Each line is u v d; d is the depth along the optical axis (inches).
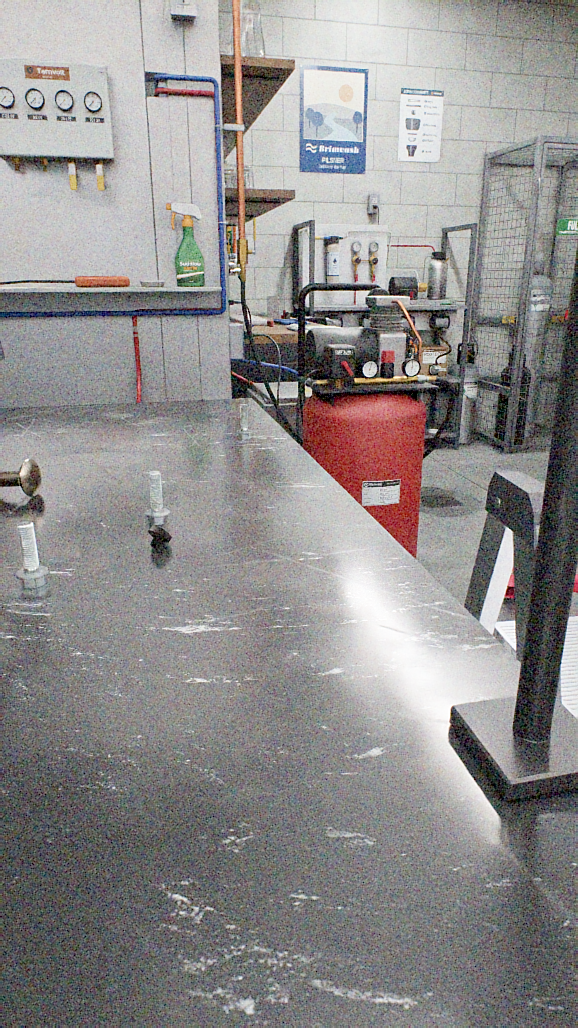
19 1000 8.53
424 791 12.05
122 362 80.25
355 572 21.06
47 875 10.34
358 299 176.00
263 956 9.10
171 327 80.21
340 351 67.95
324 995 8.60
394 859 10.63
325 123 165.59
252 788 12.12
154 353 80.76
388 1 159.89
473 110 172.76
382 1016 8.35
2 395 78.36
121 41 69.47
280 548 22.94
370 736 13.50
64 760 12.82
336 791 12.05
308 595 19.53
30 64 65.62
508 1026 8.23
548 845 10.89
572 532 11.14
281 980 8.78
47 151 68.41
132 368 80.75
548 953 9.13
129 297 77.85
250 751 13.07
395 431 69.67
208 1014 8.37
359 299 176.06
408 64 165.55
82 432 40.34
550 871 10.41
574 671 31.25
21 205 72.35
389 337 72.61
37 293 75.46
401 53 164.36
